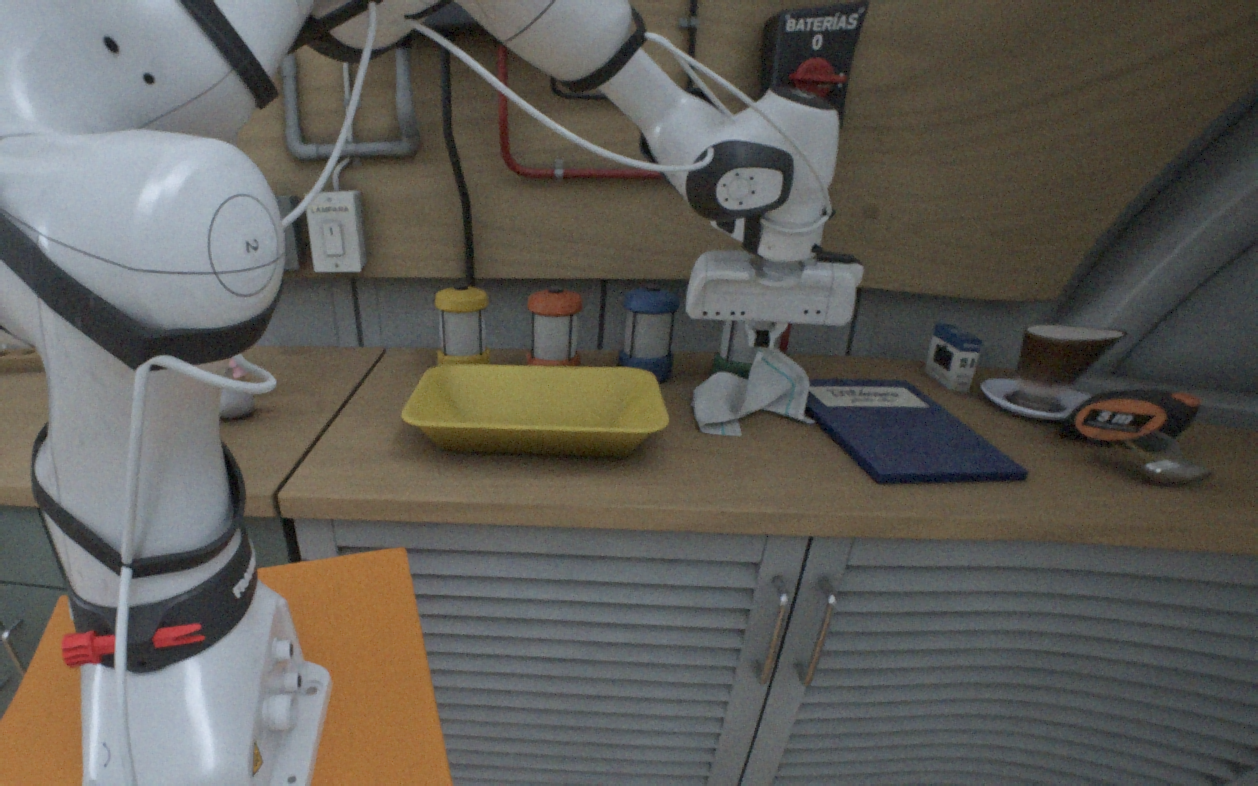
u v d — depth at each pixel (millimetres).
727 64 870
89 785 341
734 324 902
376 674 502
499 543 715
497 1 476
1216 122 946
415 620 555
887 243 969
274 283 296
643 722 839
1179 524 615
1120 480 692
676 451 763
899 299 1075
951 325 962
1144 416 740
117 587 352
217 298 265
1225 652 704
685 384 956
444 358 968
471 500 671
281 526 729
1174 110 880
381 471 728
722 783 882
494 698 839
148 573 346
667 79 652
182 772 346
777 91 596
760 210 637
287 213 989
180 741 352
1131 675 735
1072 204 919
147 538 345
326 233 991
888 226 956
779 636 697
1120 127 883
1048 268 960
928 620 725
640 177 946
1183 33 851
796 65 798
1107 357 1012
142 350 254
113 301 249
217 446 375
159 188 236
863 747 843
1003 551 665
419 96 932
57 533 342
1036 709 782
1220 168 938
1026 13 829
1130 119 880
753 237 700
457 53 453
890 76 853
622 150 947
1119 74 860
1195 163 957
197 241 248
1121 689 749
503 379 856
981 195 916
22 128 287
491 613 766
